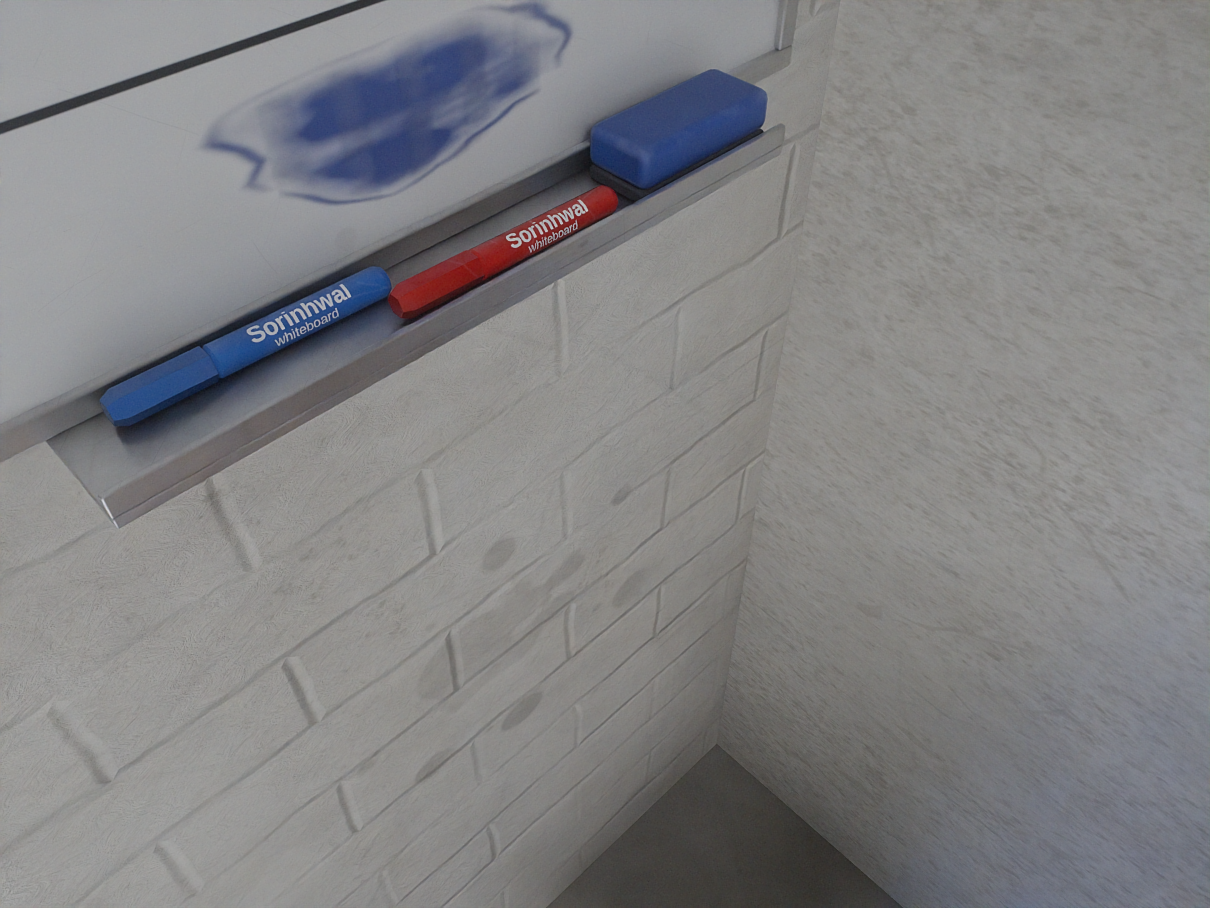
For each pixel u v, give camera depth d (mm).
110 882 613
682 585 1007
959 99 639
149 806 601
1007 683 890
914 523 872
